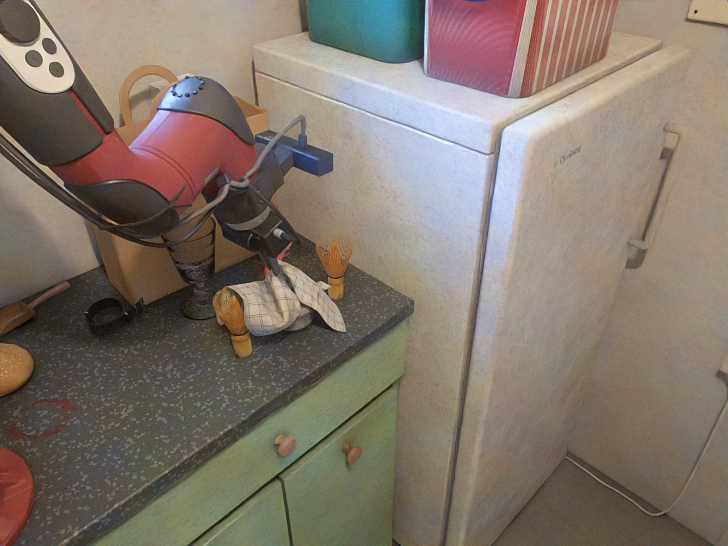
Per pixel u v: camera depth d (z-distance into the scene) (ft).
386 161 3.191
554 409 4.699
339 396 3.281
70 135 1.662
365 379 3.411
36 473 2.461
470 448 3.790
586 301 4.089
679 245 4.317
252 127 3.306
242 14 3.667
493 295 3.057
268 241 2.533
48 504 2.346
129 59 3.286
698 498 5.167
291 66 3.421
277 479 3.242
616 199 3.634
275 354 3.016
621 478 5.707
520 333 3.402
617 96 2.972
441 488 4.248
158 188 1.916
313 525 3.702
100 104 1.730
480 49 2.804
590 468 5.895
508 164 2.641
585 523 5.426
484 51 2.794
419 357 3.750
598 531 5.364
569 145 2.803
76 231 3.479
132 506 2.399
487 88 2.873
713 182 3.970
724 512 5.040
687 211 4.172
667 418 5.036
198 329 3.174
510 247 2.848
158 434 2.615
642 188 3.922
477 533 4.569
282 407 2.932
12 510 2.288
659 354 4.823
